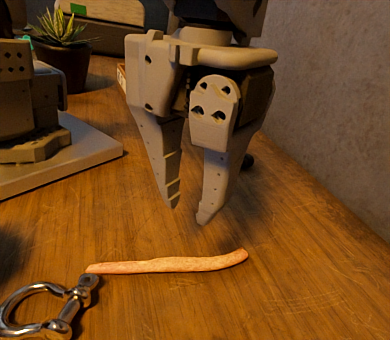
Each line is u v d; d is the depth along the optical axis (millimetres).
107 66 666
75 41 452
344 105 345
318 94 384
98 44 720
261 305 195
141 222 242
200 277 205
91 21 688
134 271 191
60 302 171
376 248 271
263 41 505
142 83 126
